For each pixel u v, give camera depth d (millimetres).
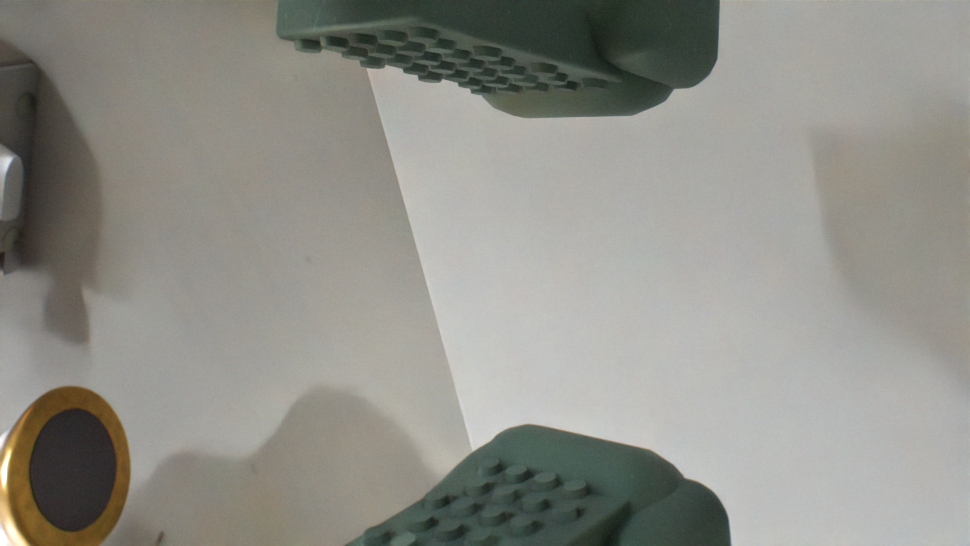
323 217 236
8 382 305
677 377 171
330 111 233
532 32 109
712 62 121
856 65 152
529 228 184
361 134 228
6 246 292
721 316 166
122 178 273
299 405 244
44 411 233
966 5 143
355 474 236
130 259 273
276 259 245
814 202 156
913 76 148
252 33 244
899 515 153
